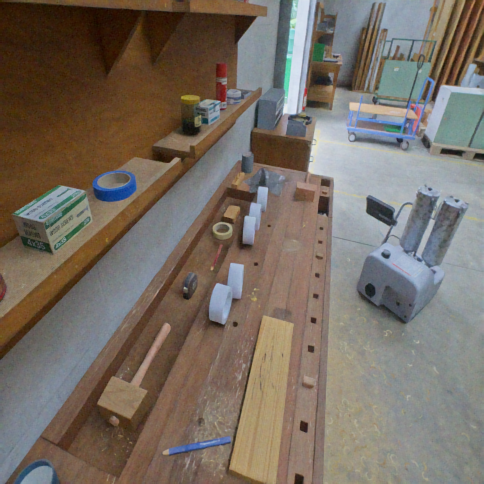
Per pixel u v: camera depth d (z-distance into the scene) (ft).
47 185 1.989
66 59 1.972
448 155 16.505
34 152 1.858
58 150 2.028
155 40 2.811
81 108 2.161
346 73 32.320
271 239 4.438
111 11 2.111
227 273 3.820
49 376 2.375
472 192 13.112
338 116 22.439
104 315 2.955
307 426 2.442
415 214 7.462
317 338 3.101
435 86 27.334
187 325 3.391
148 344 3.175
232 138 6.305
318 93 24.022
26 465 2.142
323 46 22.066
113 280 3.008
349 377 6.067
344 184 13.180
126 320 3.175
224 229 4.924
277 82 9.845
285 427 2.412
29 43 1.719
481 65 21.283
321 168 14.468
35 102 1.811
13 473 2.104
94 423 2.546
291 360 2.890
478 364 6.430
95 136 2.344
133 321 3.169
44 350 2.282
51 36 1.843
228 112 4.349
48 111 1.906
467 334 7.042
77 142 2.177
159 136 3.288
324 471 4.784
